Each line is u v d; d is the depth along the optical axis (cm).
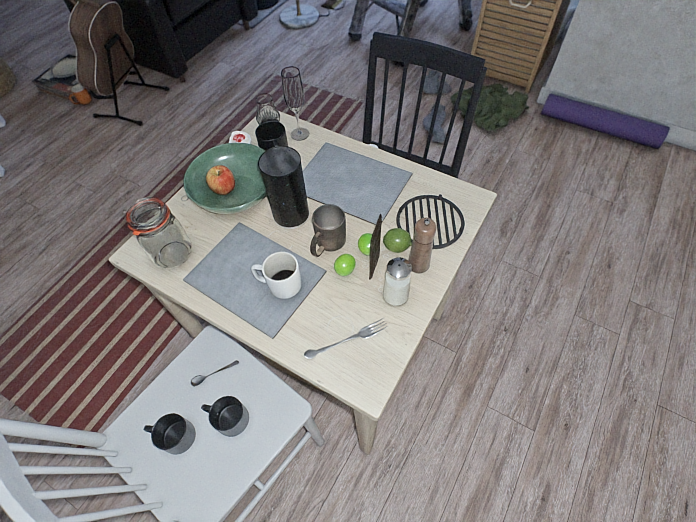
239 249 113.0
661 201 211.1
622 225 204.2
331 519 143.9
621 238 200.2
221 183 118.7
